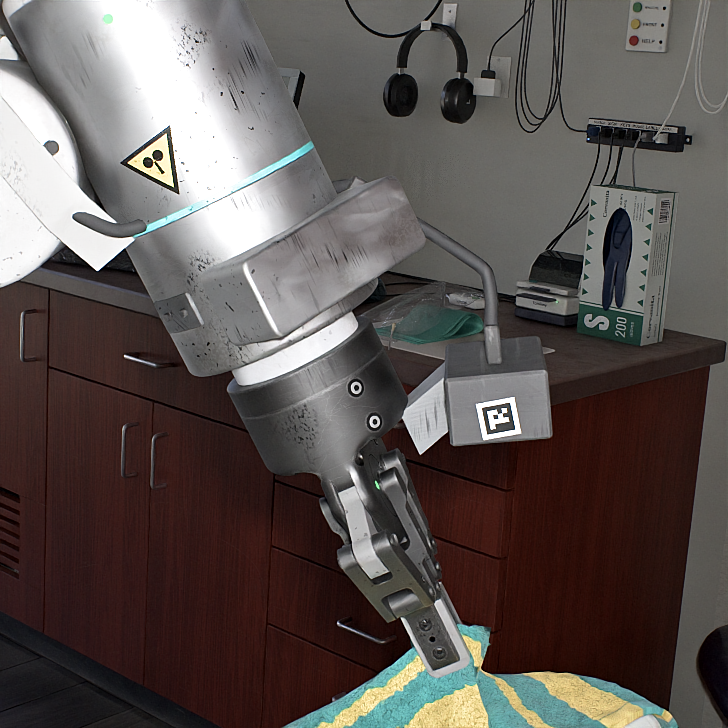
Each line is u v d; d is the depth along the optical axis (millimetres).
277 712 2448
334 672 2342
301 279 596
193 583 2557
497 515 2076
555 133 2619
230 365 627
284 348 637
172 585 2597
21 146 598
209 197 605
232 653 2508
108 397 2657
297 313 593
